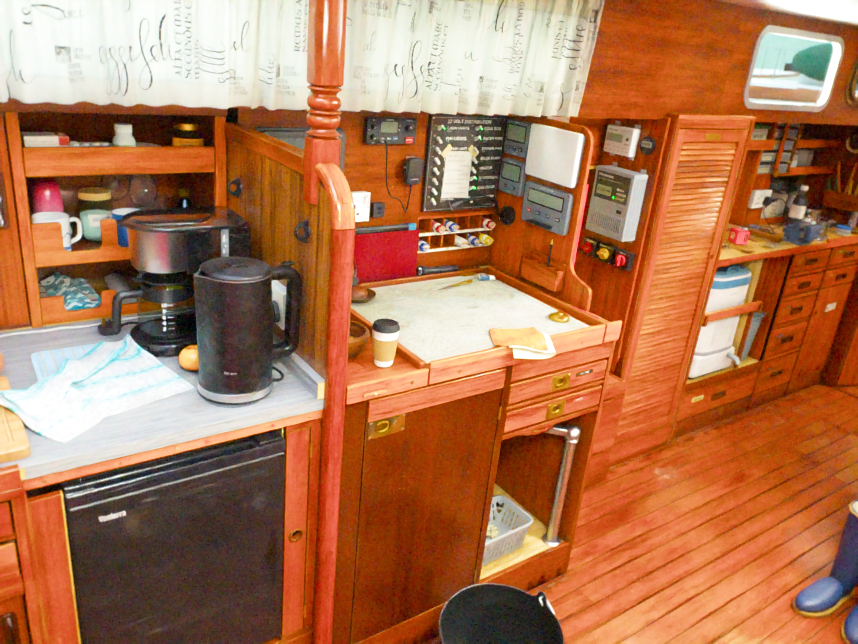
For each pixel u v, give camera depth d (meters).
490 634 2.023
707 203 2.745
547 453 2.362
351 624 1.845
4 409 1.326
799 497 2.946
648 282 2.693
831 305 3.764
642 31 2.259
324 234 1.424
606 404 2.736
